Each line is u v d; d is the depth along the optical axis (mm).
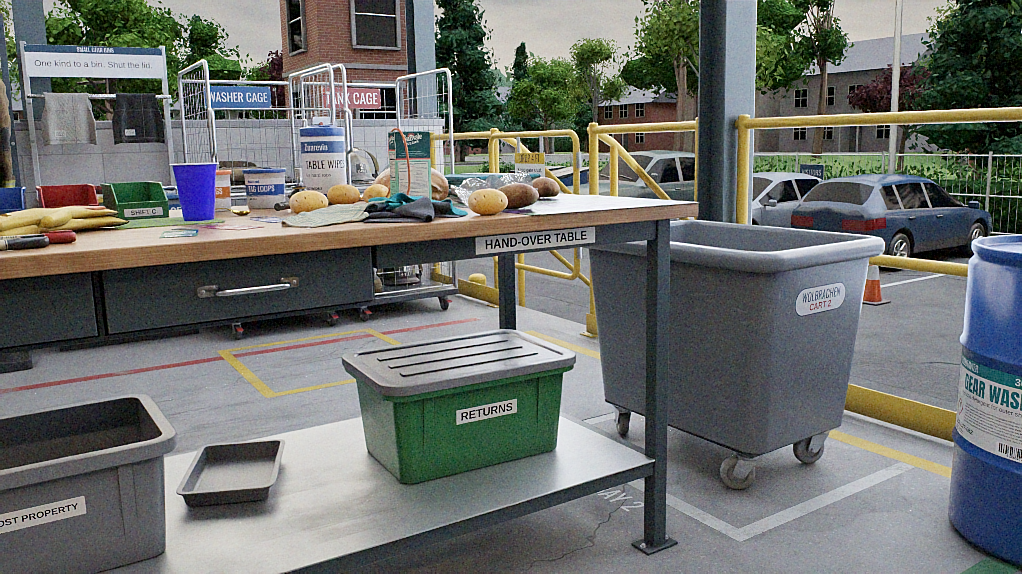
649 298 1862
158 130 4444
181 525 1608
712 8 3252
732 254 2069
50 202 1752
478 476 1832
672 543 1964
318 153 1963
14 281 1140
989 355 1814
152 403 1642
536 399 1913
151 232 1392
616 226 1750
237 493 1695
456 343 2092
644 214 1730
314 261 1386
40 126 4264
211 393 3290
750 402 2156
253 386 3380
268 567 1441
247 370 3627
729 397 2209
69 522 1374
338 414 3003
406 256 1482
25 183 4261
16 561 1335
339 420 2936
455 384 1758
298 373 3567
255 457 1953
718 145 3313
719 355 2212
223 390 3330
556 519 2123
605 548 1963
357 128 5258
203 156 4752
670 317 2349
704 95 3291
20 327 1152
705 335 2243
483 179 2070
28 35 4195
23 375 3601
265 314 1377
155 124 4431
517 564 1896
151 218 1699
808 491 2254
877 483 2292
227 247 1258
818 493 2239
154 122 4424
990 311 1812
